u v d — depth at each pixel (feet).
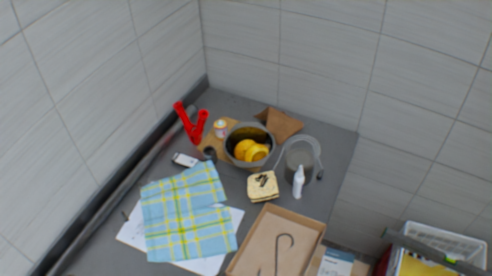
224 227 2.808
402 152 3.518
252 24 3.395
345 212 4.769
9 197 2.031
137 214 2.938
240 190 3.096
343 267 4.648
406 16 2.522
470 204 3.433
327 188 3.058
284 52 3.448
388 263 4.055
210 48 3.908
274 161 3.322
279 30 3.296
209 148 3.298
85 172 2.757
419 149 3.361
